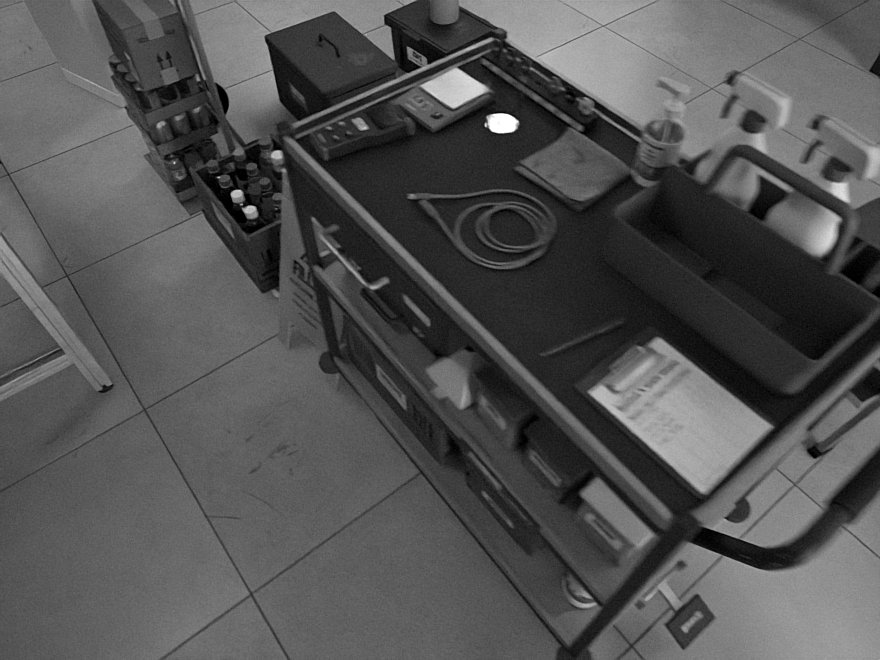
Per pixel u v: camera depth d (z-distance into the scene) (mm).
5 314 2154
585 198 1107
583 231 1087
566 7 3329
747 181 967
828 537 693
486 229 1081
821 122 843
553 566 1480
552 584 1457
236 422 1919
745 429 866
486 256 1054
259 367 2033
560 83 1327
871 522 1746
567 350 945
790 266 919
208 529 1730
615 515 1023
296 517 1750
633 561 1119
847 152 828
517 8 3322
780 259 926
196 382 2000
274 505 1770
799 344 908
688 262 1026
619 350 942
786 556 698
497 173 1173
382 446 1874
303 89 2532
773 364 872
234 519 1747
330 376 1955
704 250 1031
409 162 1190
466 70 1365
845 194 875
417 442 1662
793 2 3363
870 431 1906
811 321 938
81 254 2313
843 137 825
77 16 2486
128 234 2372
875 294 975
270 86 2917
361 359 1723
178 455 1856
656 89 2909
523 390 923
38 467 1834
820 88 2917
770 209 1045
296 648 1561
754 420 874
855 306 870
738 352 912
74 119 2772
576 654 1344
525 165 1170
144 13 1987
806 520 1748
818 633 1583
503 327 969
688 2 3362
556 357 938
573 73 2982
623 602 1007
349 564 1678
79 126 2744
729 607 1617
